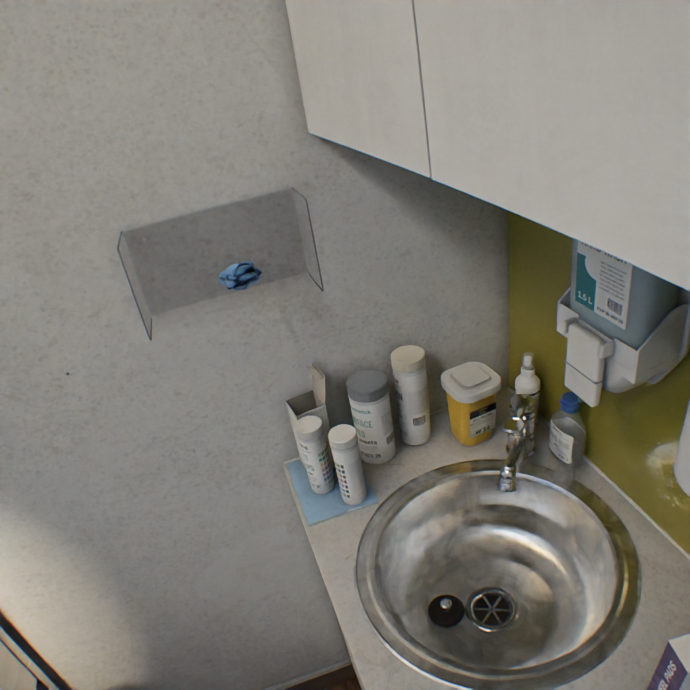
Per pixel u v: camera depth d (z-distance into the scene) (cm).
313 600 128.2
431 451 102.0
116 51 66.1
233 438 99.3
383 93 47.1
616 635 64.2
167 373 89.4
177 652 122.3
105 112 69.0
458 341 105.9
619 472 84.4
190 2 66.2
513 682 61.7
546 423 103.1
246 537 111.6
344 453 86.4
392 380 104.9
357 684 147.5
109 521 98.9
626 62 20.9
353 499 91.8
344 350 98.4
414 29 37.8
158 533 103.9
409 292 97.3
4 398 81.8
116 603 109.0
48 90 65.4
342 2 49.2
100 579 104.6
